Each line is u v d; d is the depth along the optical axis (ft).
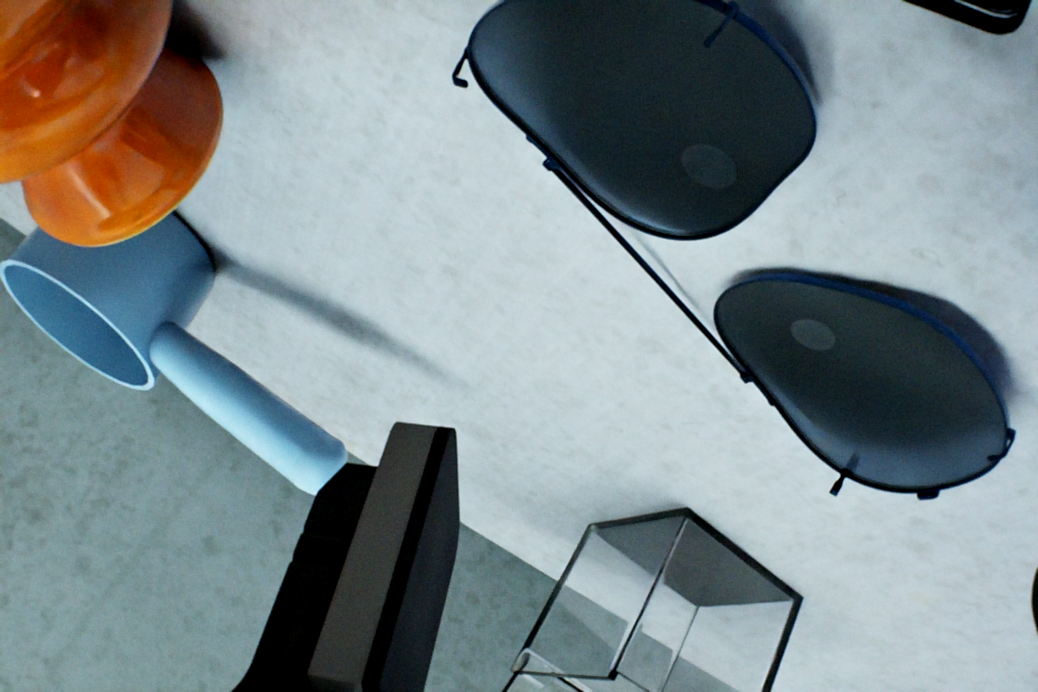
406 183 0.647
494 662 1.271
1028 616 0.730
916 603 0.798
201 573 1.179
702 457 0.763
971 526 0.666
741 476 0.759
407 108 0.583
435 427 0.370
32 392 1.174
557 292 0.671
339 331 0.877
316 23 0.555
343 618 0.299
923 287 0.506
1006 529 0.649
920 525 0.697
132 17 0.477
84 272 0.772
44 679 1.066
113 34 0.469
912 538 0.717
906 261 0.497
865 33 0.400
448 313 0.761
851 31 0.403
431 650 0.370
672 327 0.643
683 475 0.801
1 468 1.129
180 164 0.580
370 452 1.092
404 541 0.324
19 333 1.191
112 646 1.110
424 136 0.598
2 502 1.116
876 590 0.812
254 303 0.914
